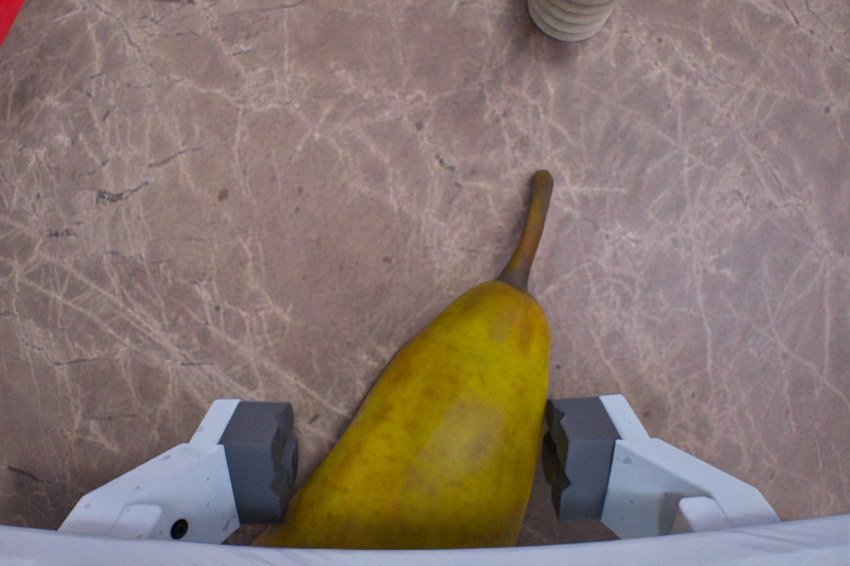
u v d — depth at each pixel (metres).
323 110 0.136
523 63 0.132
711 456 0.134
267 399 0.142
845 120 0.126
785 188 0.128
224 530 0.093
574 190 0.133
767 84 0.127
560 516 0.097
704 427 0.134
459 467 0.092
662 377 0.134
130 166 0.141
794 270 0.130
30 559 0.053
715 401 0.133
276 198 0.138
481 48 0.132
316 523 0.092
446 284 0.136
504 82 0.132
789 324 0.131
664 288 0.133
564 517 0.097
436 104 0.134
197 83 0.138
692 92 0.129
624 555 0.057
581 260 0.134
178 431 0.144
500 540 0.093
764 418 0.133
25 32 0.141
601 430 0.094
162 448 0.145
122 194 0.141
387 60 0.134
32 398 0.148
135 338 0.144
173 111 0.139
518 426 0.098
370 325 0.139
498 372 0.099
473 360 0.099
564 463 0.094
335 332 0.139
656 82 0.129
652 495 0.085
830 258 0.129
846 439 0.131
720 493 0.075
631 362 0.134
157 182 0.140
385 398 0.100
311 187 0.137
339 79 0.135
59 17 0.140
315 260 0.138
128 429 0.146
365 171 0.136
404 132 0.135
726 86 0.128
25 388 0.148
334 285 0.139
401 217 0.136
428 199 0.135
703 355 0.133
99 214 0.142
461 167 0.134
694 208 0.131
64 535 0.058
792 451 0.133
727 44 0.127
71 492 0.149
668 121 0.130
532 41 0.131
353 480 0.094
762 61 0.127
